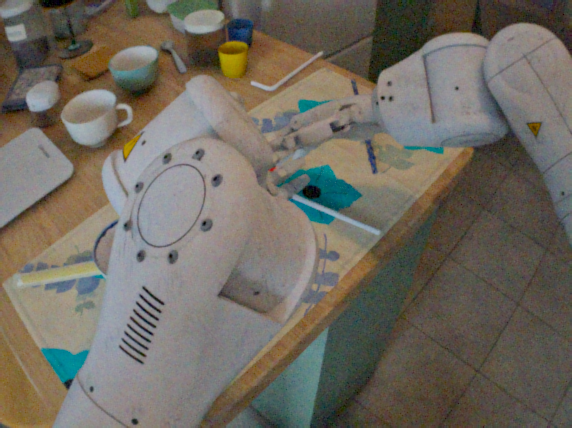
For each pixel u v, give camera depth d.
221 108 0.264
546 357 1.384
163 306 0.210
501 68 0.350
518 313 1.507
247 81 0.786
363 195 0.609
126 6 0.988
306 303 0.504
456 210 1.828
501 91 0.352
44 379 0.431
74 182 0.625
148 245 0.223
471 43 0.380
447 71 0.390
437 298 1.559
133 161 0.277
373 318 0.863
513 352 1.407
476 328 1.476
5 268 0.524
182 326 0.211
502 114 0.390
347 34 1.322
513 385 1.327
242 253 0.225
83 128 0.618
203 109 0.263
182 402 0.225
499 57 0.351
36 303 0.492
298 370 0.838
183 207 0.222
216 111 0.263
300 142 0.456
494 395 1.310
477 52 0.383
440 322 1.496
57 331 0.470
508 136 2.164
